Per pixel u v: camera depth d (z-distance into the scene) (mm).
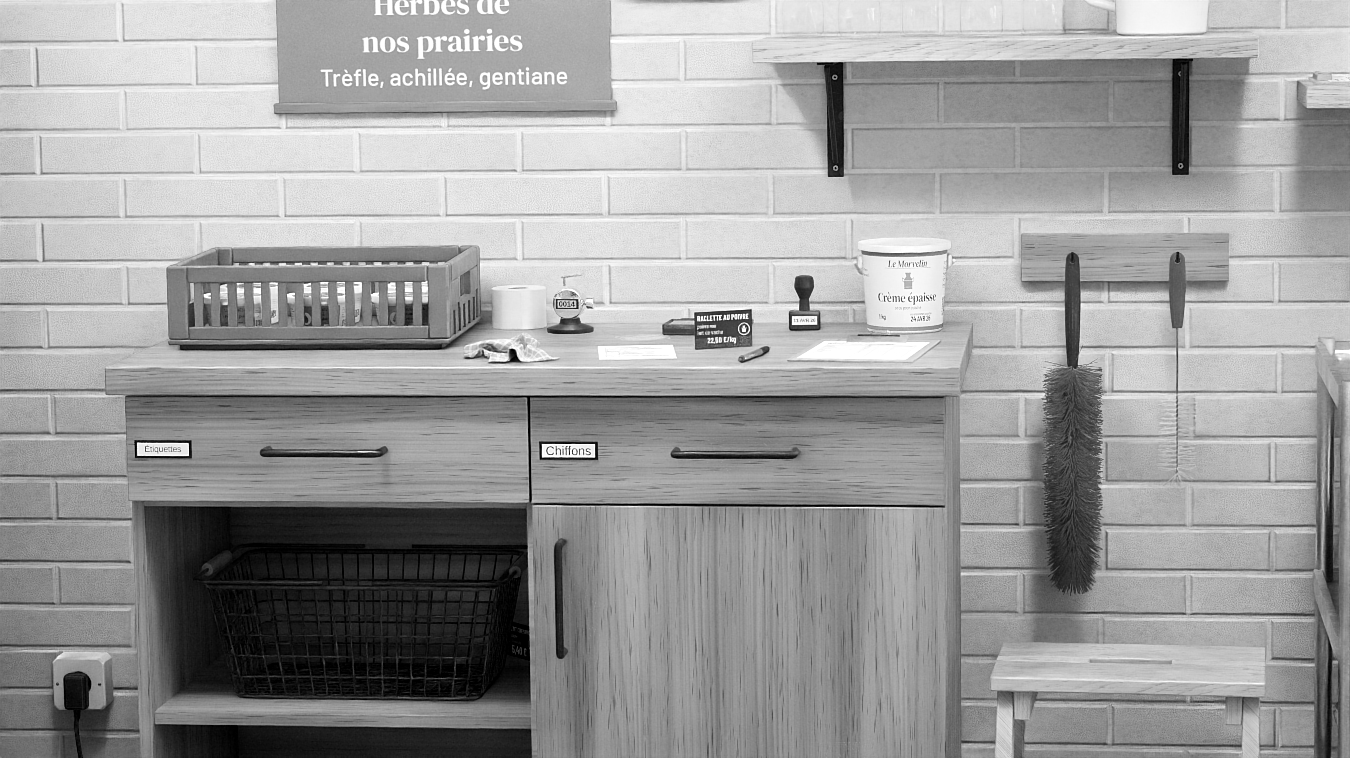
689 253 5079
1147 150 4979
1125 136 4980
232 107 5134
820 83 5023
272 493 4681
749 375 4561
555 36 5054
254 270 4800
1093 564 5003
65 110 5165
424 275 4779
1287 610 5041
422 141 5106
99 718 5283
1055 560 5011
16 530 5260
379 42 5086
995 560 5083
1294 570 5032
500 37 5064
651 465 4613
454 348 4811
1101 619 5076
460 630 5183
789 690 4630
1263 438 5012
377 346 4811
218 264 5090
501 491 4642
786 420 4583
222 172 5148
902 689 4611
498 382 4603
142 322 5193
